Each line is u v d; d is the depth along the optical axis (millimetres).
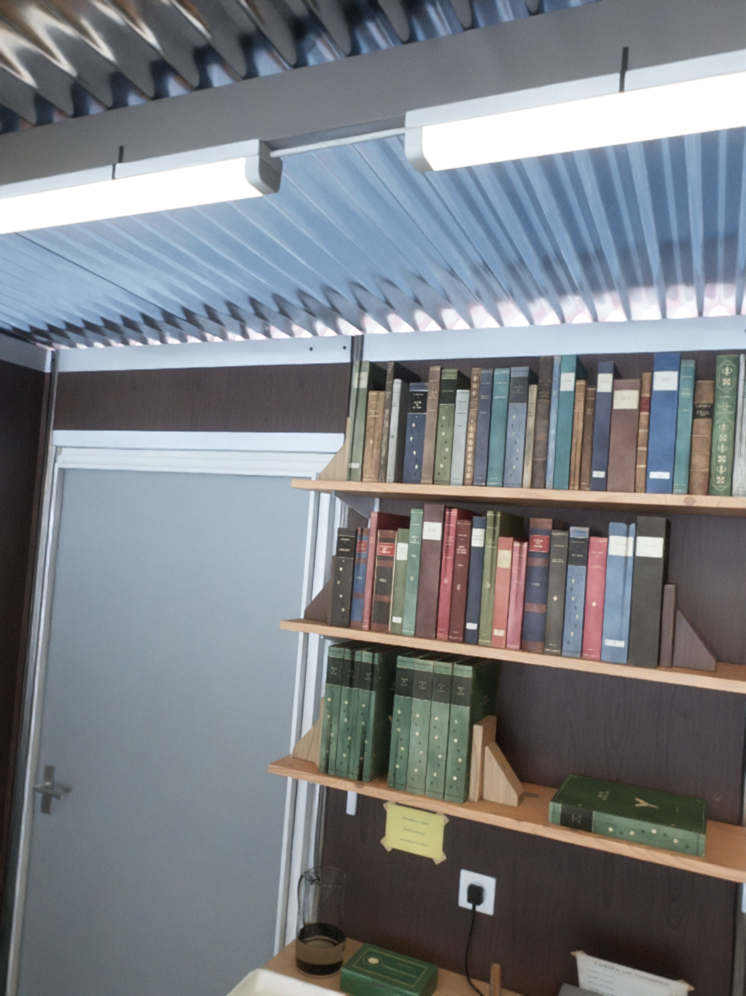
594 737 1697
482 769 1591
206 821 2109
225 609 2131
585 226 1375
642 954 1626
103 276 1772
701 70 735
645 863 1635
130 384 2336
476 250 1518
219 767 2103
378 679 1663
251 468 2129
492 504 1831
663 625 1446
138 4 884
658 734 1642
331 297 1818
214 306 1917
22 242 1641
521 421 1581
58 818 2336
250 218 1393
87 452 2445
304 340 2082
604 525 1719
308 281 1719
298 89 943
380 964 1710
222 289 1807
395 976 1667
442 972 1785
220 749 2106
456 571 1595
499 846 1769
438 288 1657
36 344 2507
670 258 1457
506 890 1755
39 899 2346
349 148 1186
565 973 1689
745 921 1550
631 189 1192
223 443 2172
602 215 1265
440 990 1713
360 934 1898
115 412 2353
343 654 1691
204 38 914
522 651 1521
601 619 1474
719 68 729
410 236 1456
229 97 987
